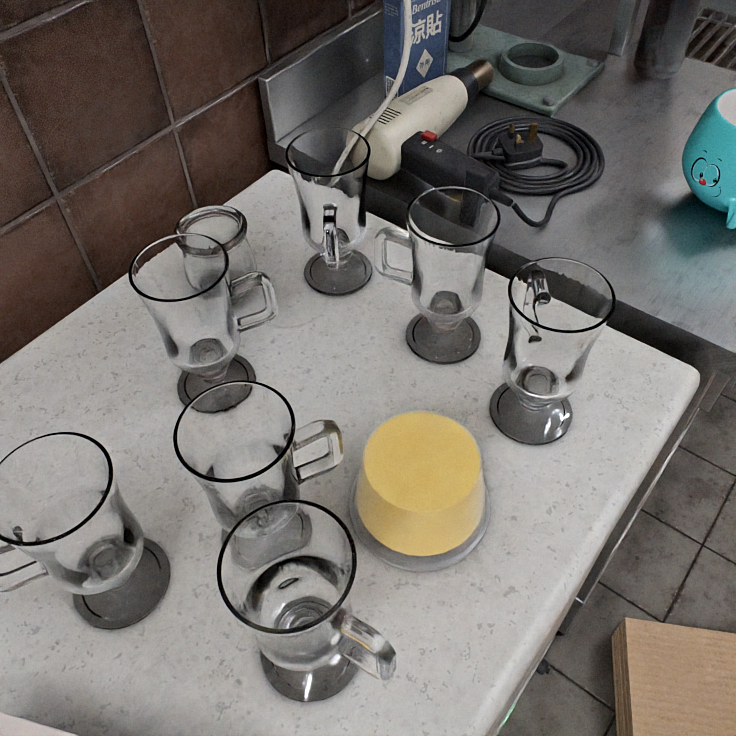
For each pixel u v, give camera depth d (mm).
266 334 679
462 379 637
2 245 669
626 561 1414
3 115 611
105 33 651
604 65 982
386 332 676
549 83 933
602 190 805
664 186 806
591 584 1119
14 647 496
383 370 646
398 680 475
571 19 1072
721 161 709
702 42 1020
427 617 501
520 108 919
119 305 710
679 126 882
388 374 643
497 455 585
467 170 721
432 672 477
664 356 647
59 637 500
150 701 471
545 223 761
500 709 470
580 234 758
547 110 897
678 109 906
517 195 803
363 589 515
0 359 729
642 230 759
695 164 736
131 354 668
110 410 626
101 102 682
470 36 982
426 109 812
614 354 650
